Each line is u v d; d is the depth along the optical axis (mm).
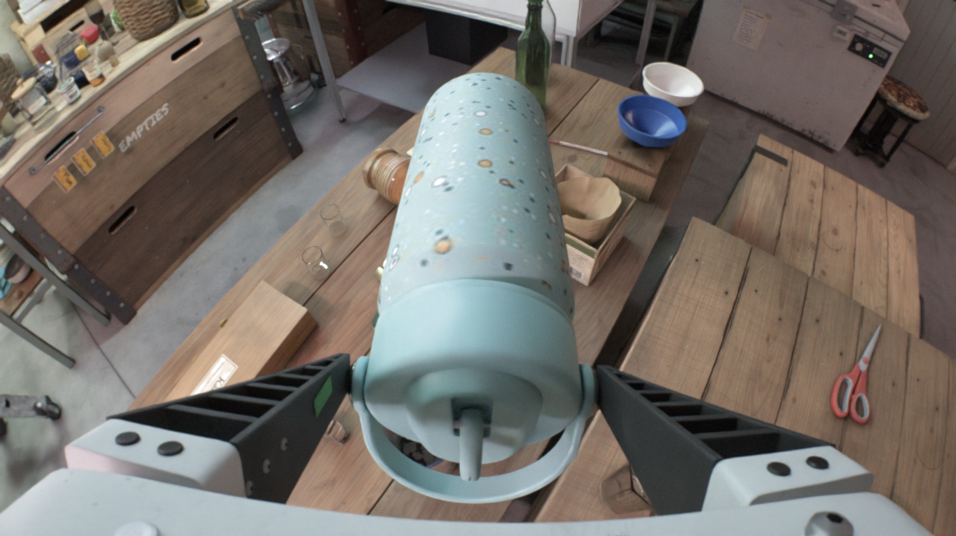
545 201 170
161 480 53
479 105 202
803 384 555
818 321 610
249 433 70
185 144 1524
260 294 673
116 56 1240
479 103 204
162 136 1416
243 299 723
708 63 2211
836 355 576
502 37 2226
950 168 2089
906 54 1873
